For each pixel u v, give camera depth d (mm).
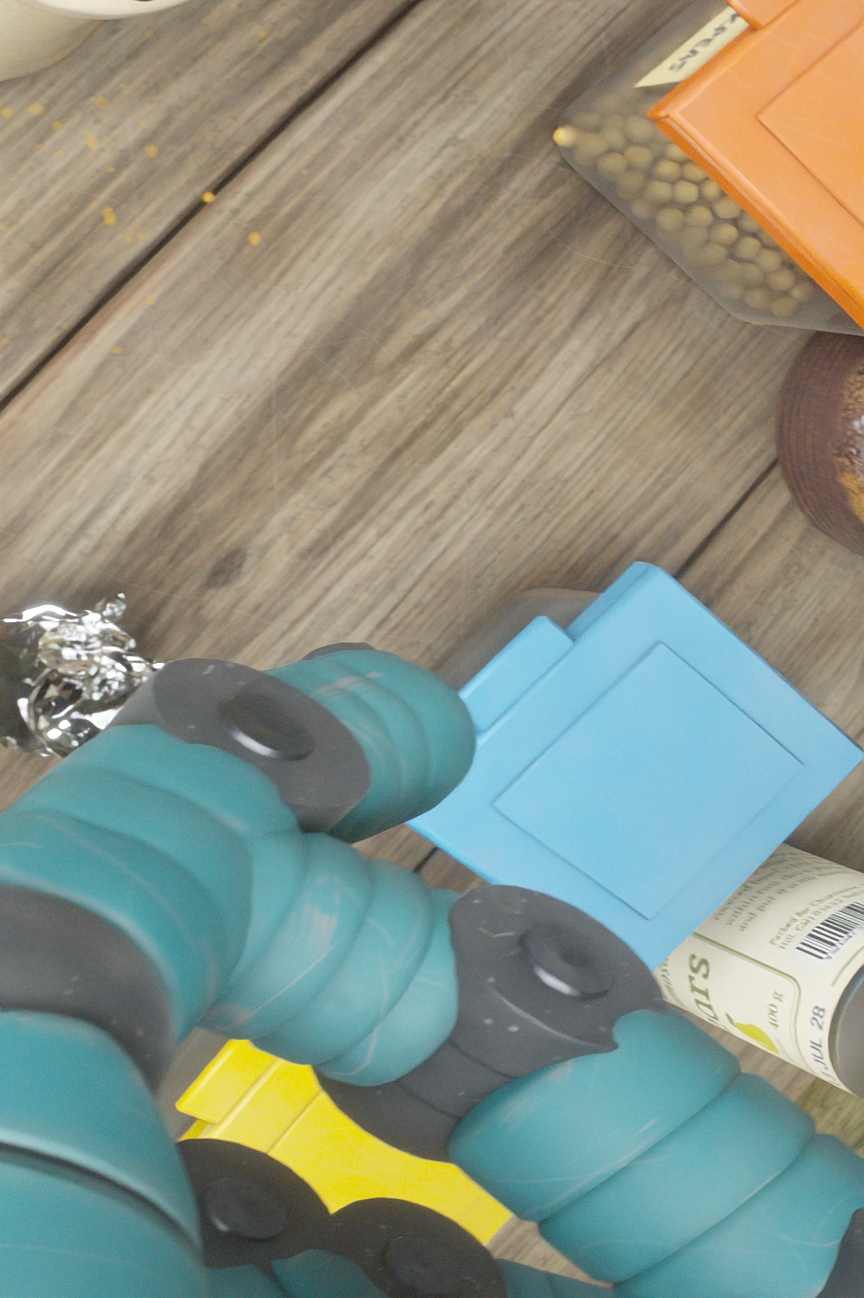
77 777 113
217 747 122
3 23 429
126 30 509
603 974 122
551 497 602
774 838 585
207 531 555
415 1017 116
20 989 92
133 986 97
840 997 561
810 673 663
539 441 596
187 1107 519
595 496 609
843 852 688
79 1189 81
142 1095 90
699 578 633
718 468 627
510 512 597
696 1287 112
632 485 614
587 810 551
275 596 569
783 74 500
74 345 527
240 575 562
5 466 525
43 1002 92
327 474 567
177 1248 83
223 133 529
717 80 491
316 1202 143
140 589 550
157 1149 87
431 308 570
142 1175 85
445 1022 117
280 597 570
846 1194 115
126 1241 80
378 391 568
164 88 518
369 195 553
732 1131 115
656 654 549
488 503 593
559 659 539
